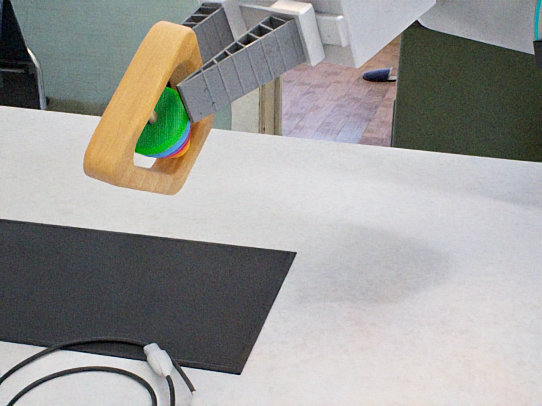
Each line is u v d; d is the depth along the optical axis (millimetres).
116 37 1923
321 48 479
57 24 1953
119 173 431
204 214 856
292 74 4428
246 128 1901
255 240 800
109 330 646
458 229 828
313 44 473
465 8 643
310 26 468
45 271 735
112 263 749
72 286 710
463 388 585
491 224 840
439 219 850
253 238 804
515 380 595
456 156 1025
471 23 650
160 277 726
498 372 604
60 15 1942
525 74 2782
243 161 1002
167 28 450
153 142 456
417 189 924
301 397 573
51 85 2021
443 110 2904
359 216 855
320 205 880
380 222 842
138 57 447
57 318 662
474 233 820
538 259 770
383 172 972
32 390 578
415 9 503
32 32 1979
